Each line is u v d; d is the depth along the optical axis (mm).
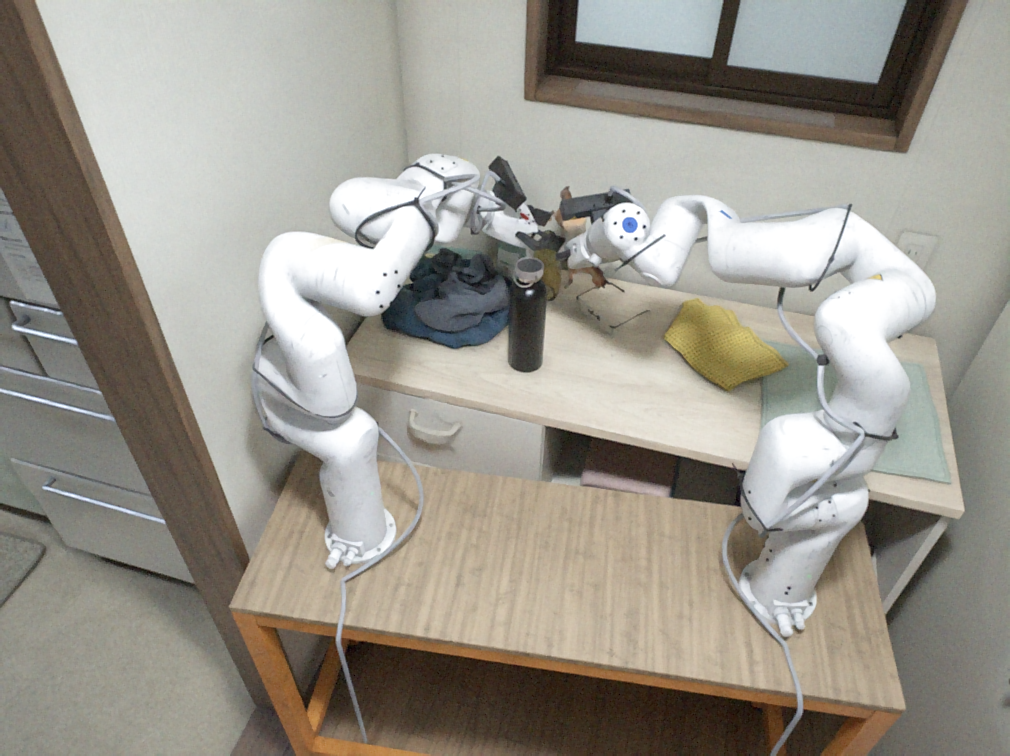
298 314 985
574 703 1899
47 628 2025
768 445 1021
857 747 1263
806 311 1732
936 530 1408
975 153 1408
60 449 1753
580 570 1324
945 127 1394
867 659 1213
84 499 1807
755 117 1477
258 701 1860
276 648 1400
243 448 1325
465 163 1230
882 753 1692
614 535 1378
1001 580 1330
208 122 1051
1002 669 1263
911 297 928
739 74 1506
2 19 744
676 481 1739
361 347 1622
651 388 1543
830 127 1450
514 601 1279
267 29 1137
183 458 1198
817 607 1279
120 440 1646
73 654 1974
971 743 1312
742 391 1540
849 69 1451
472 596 1285
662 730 1854
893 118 1476
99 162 879
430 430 1551
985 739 1269
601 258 1281
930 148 1425
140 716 1861
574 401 1513
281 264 968
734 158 1546
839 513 1071
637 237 1171
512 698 1906
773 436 1012
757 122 1474
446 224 1262
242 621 1293
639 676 1215
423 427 1560
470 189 1173
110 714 1864
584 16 1555
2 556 2173
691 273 1754
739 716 1882
